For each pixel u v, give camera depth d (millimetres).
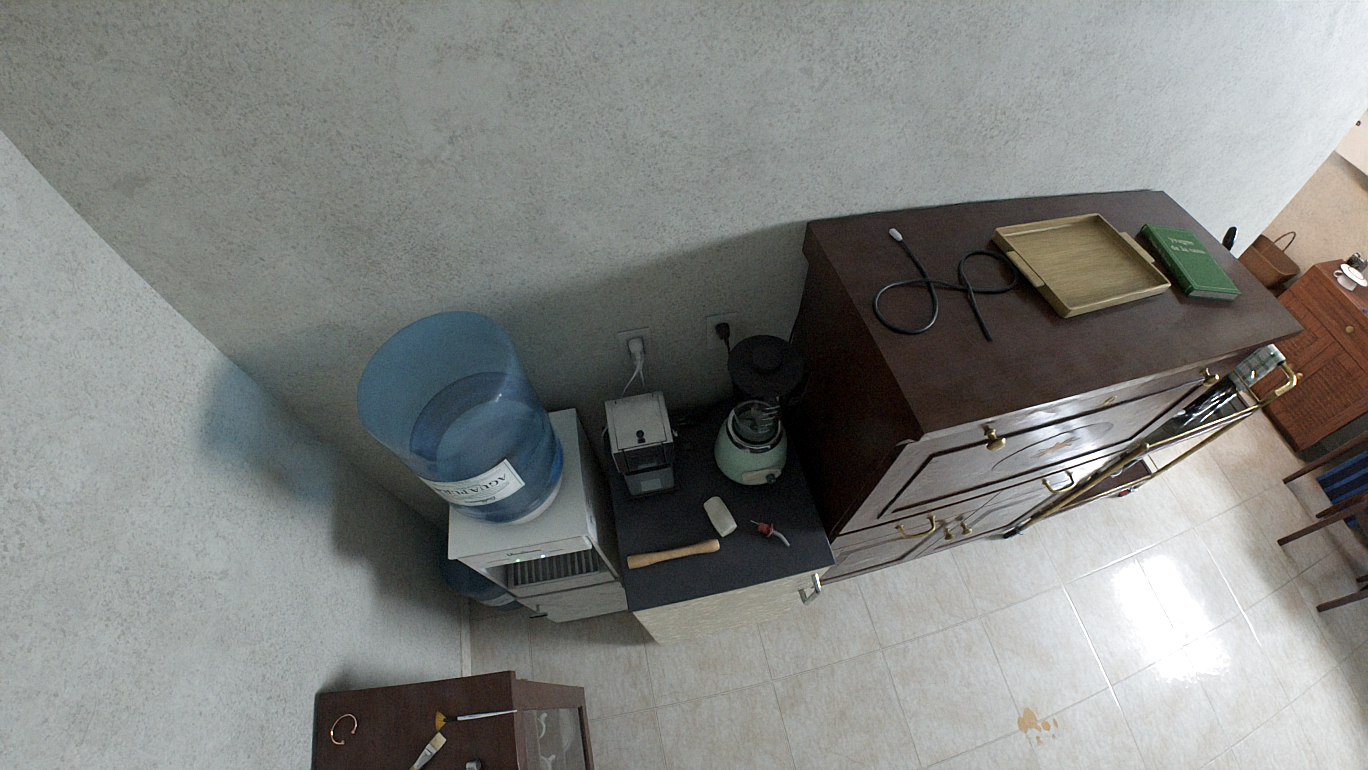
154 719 525
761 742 1510
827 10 602
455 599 1702
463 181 705
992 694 1541
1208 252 826
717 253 940
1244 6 623
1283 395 1982
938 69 697
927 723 1508
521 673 1653
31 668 381
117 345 602
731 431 1071
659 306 1027
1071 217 874
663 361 1184
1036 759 1400
